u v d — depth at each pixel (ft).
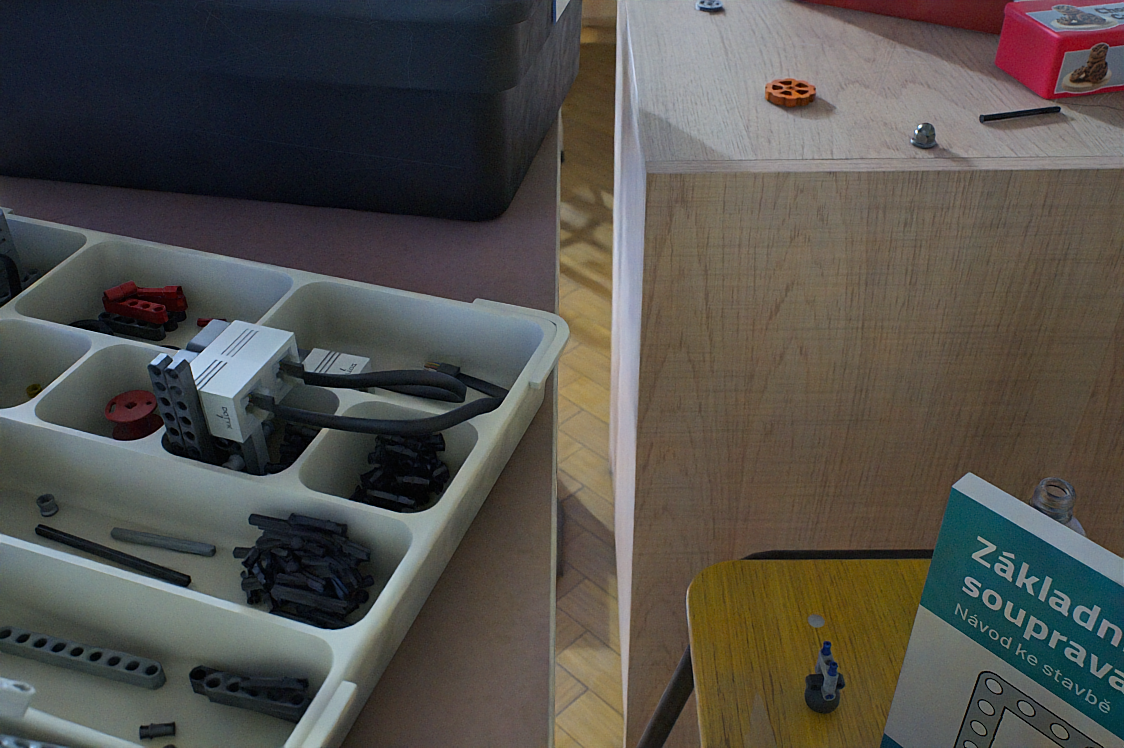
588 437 5.331
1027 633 1.772
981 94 2.731
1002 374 2.757
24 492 1.626
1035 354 2.718
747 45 3.014
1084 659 1.705
